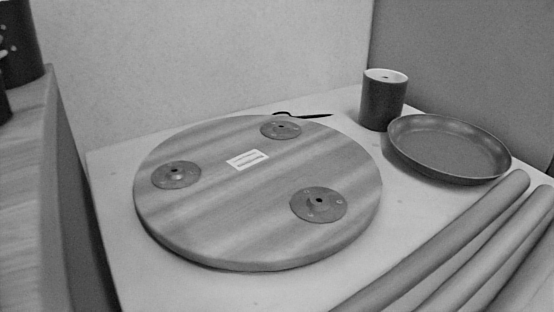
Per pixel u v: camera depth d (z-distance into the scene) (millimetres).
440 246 306
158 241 346
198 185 393
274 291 297
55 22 397
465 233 322
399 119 558
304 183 400
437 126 574
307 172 420
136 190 381
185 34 517
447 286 267
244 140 488
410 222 377
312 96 709
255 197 376
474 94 564
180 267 317
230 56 582
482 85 545
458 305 254
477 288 269
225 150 463
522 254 323
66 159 326
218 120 544
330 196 376
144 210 351
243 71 612
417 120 575
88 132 500
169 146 470
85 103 476
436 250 302
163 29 493
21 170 181
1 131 228
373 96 542
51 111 301
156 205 359
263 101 670
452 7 544
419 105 684
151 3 462
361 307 255
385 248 343
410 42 653
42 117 250
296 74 683
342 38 704
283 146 474
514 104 501
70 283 162
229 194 380
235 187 391
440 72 614
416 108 693
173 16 492
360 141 543
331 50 704
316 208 355
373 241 352
